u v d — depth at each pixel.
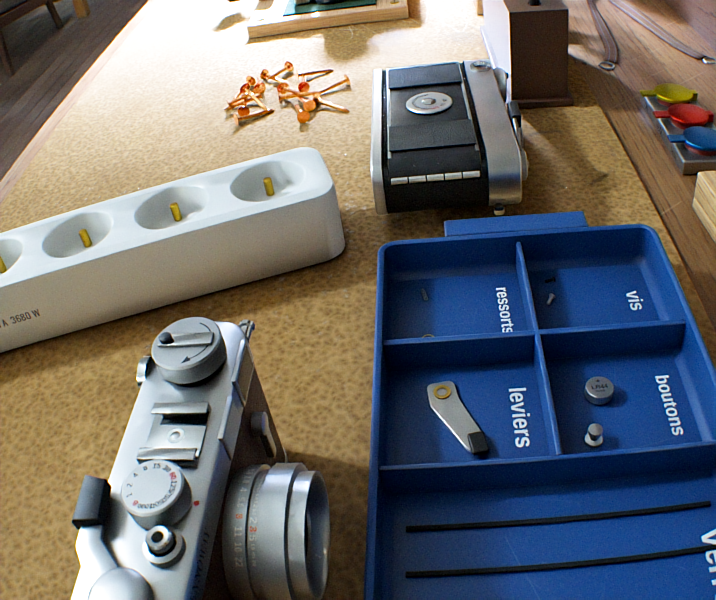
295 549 0.191
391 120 0.391
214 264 0.350
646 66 0.513
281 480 0.202
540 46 0.442
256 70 0.587
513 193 0.357
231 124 0.513
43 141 0.560
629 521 0.230
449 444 0.268
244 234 0.343
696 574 0.210
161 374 0.219
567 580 0.218
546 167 0.411
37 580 0.246
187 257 0.343
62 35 3.541
